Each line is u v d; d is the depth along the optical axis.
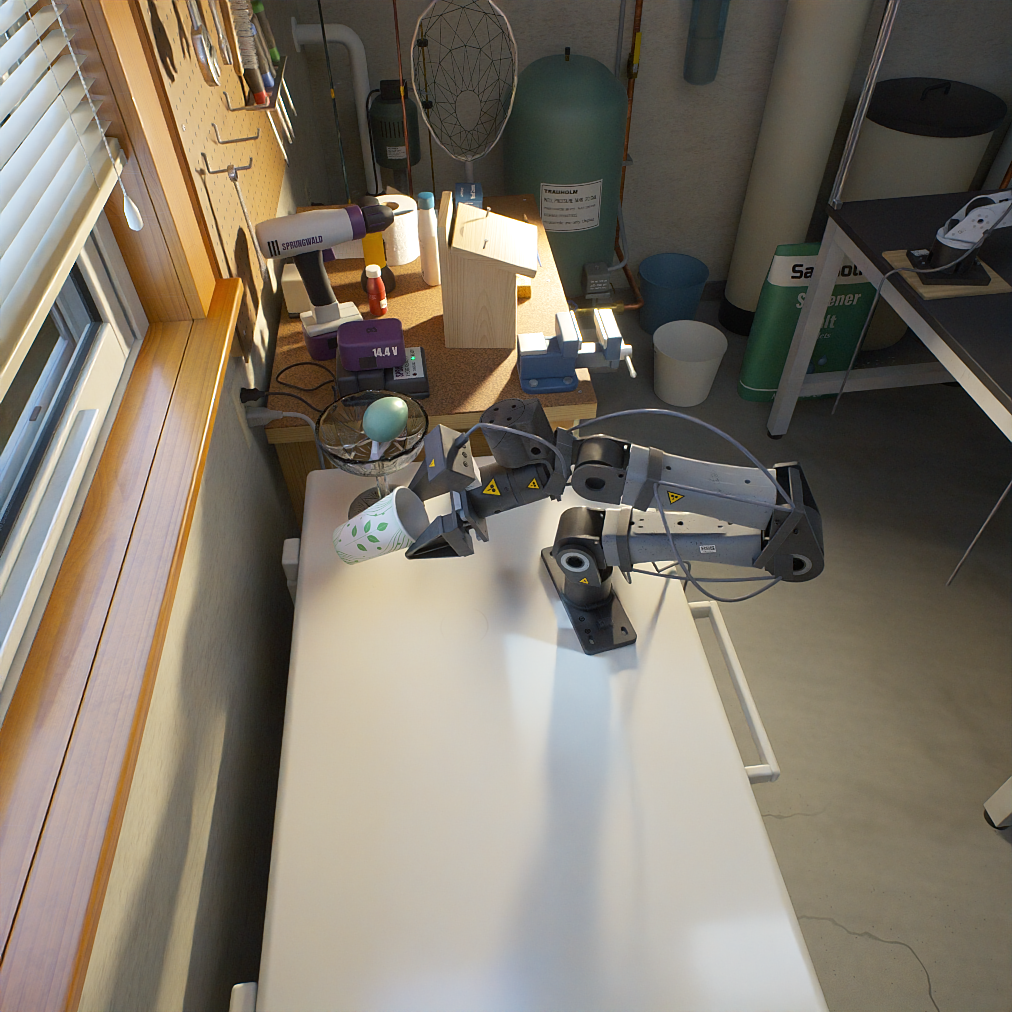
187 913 0.850
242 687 1.124
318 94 2.528
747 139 2.789
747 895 0.844
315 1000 0.781
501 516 1.231
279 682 1.350
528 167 2.395
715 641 2.077
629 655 1.052
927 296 1.770
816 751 1.863
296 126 2.114
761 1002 0.777
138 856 0.739
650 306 2.967
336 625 1.089
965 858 1.696
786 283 2.453
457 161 2.725
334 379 1.339
